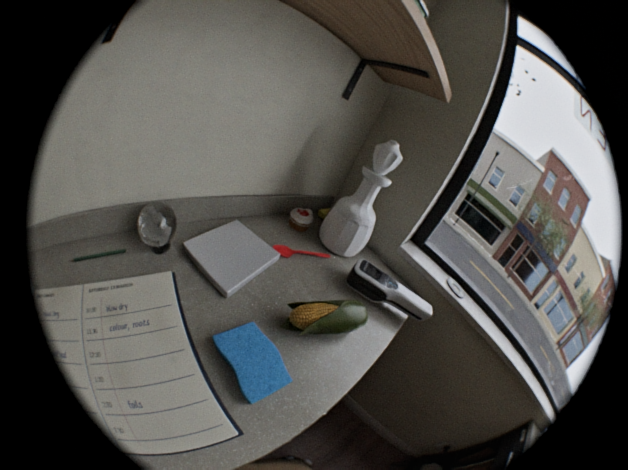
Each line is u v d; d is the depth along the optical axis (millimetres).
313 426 628
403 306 362
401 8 94
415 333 525
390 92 473
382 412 632
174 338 157
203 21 100
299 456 434
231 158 336
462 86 311
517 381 213
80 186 101
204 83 196
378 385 644
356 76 362
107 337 85
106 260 159
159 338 143
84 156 87
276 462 289
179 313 187
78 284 86
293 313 252
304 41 233
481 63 232
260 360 184
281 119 349
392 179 534
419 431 468
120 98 97
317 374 218
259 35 181
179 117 207
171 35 85
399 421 558
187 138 243
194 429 78
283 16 166
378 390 645
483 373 330
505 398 223
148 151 199
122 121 126
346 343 282
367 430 657
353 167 623
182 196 306
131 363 90
